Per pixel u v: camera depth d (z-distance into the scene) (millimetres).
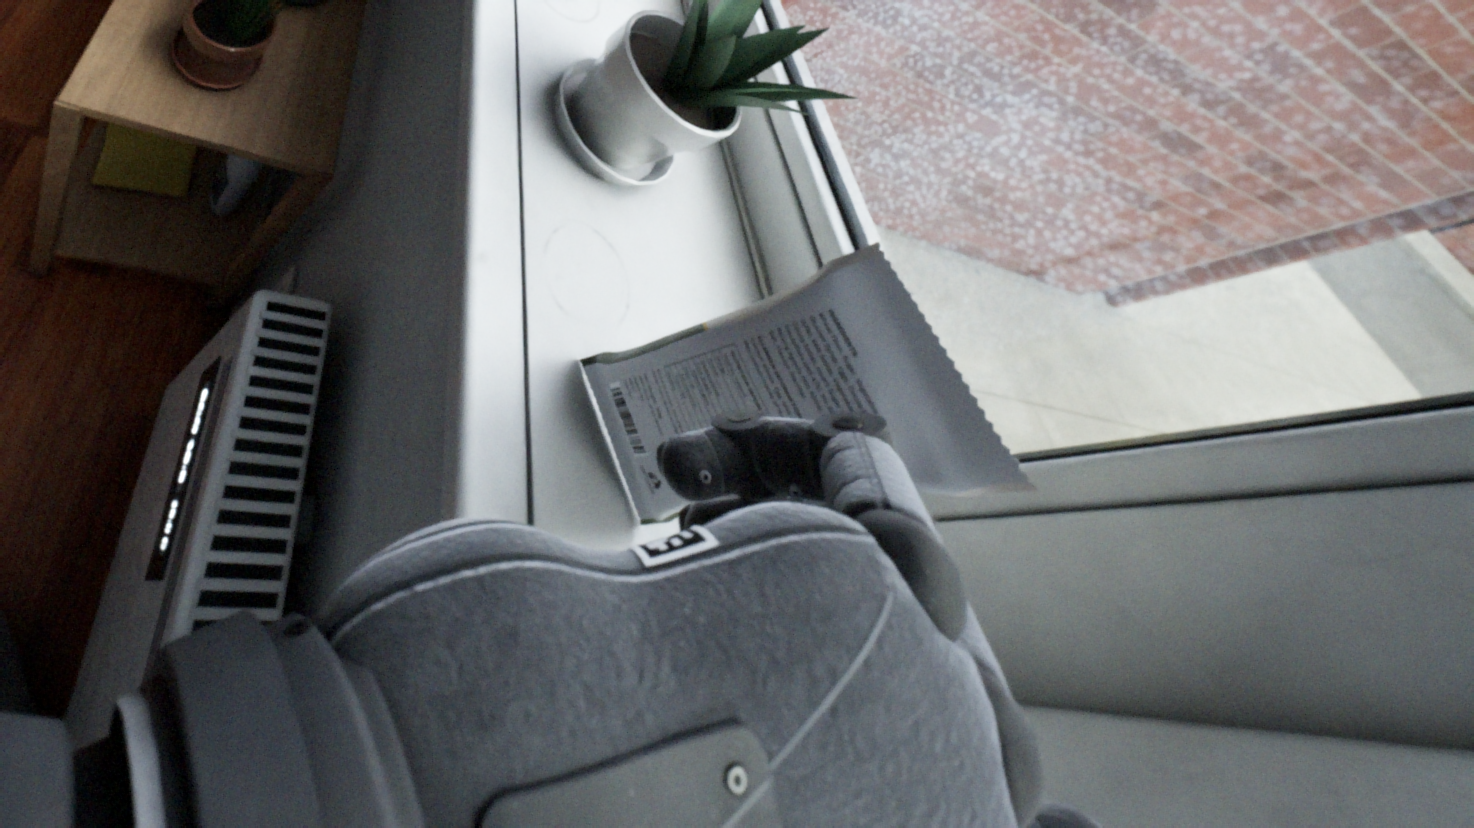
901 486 125
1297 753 208
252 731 76
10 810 70
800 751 88
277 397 501
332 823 72
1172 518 262
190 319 1039
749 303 446
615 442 331
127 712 82
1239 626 239
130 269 1039
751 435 163
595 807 81
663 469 165
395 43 810
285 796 71
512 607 94
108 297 1001
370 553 414
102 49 670
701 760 85
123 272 1031
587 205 427
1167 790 228
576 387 344
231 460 464
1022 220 361
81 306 977
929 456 212
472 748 83
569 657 90
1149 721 239
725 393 264
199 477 480
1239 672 235
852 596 99
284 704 79
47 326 942
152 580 484
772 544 104
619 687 89
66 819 70
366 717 83
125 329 987
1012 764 96
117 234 945
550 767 83
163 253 960
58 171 720
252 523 450
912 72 447
